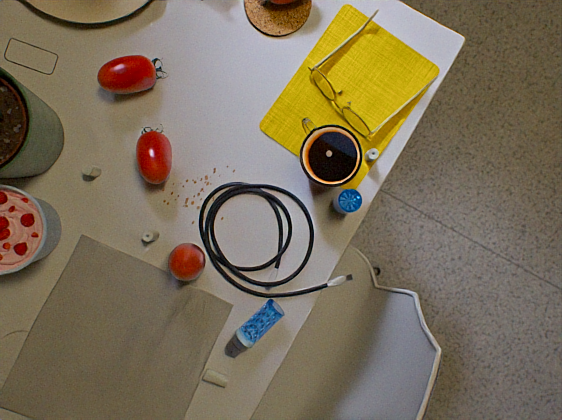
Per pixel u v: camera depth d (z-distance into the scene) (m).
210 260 0.769
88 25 0.781
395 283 1.504
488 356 1.497
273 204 0.765
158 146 0.725
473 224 1.509
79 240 0.766
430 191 1.513
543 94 1.521
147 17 0.781
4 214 0.707
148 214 0.772
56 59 0.778
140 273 0.765
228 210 0.772
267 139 0.775
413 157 1.516
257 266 0.762
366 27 0.777
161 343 0.761
